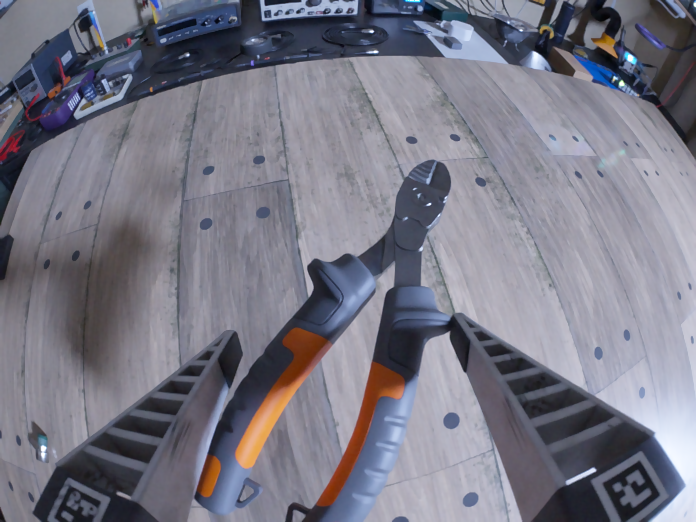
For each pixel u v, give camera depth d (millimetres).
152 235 258
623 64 875
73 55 622
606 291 249
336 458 186
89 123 345
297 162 300
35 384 178
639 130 416
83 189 283
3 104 547
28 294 219
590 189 312
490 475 179
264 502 167
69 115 474
